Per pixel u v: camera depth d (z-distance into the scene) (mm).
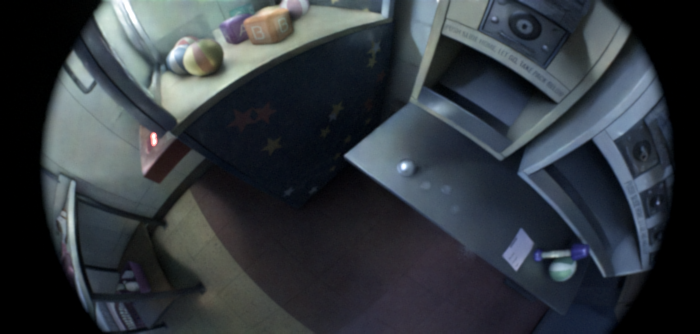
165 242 799
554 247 297
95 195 298
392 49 551
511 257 306
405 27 440
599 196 205
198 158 949
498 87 319
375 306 722
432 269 804
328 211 955
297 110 438
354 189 1010
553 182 226
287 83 350
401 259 837
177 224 873
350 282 786
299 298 736
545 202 362
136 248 555
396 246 869
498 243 326
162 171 242
